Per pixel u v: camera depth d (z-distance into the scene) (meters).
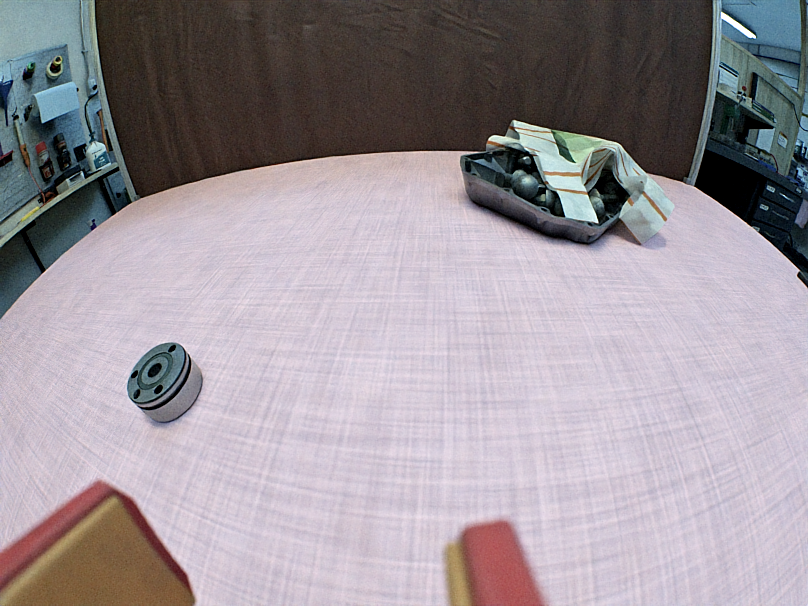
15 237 0.535
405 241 0.306
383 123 0.623
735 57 0.615
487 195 0.343
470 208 0.369
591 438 0.135
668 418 0.133
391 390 0.170
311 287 0.252
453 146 0.649
